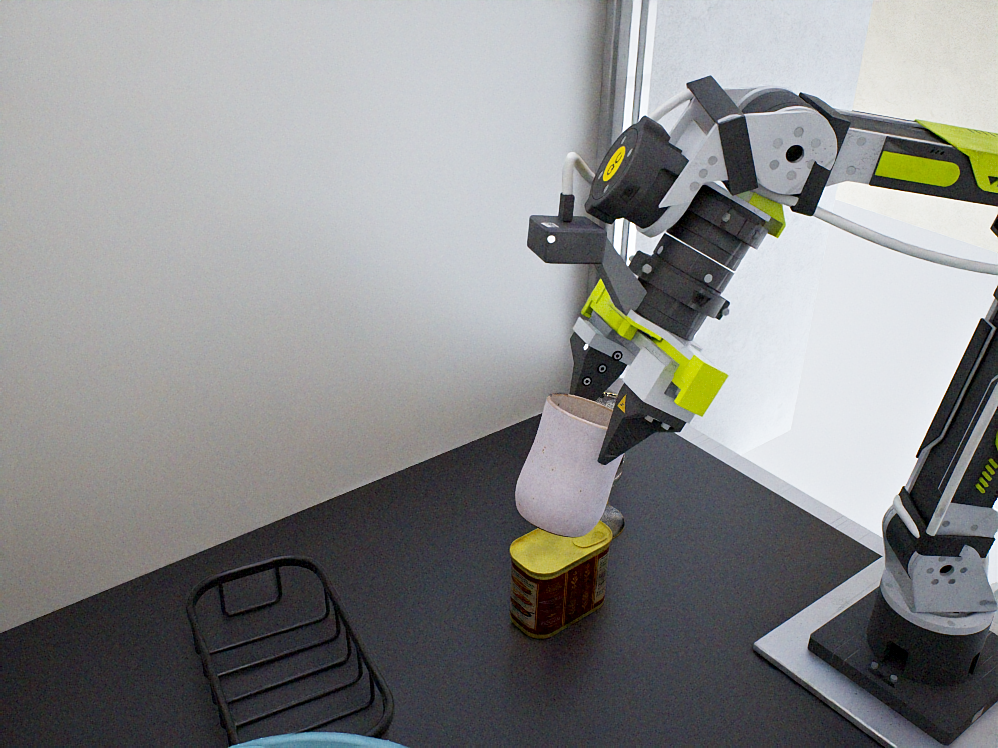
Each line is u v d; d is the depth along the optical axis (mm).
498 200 1103
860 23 2105
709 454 1217
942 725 827
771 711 868
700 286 678
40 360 853
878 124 675
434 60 979
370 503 1118
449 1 963
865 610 945
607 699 876
